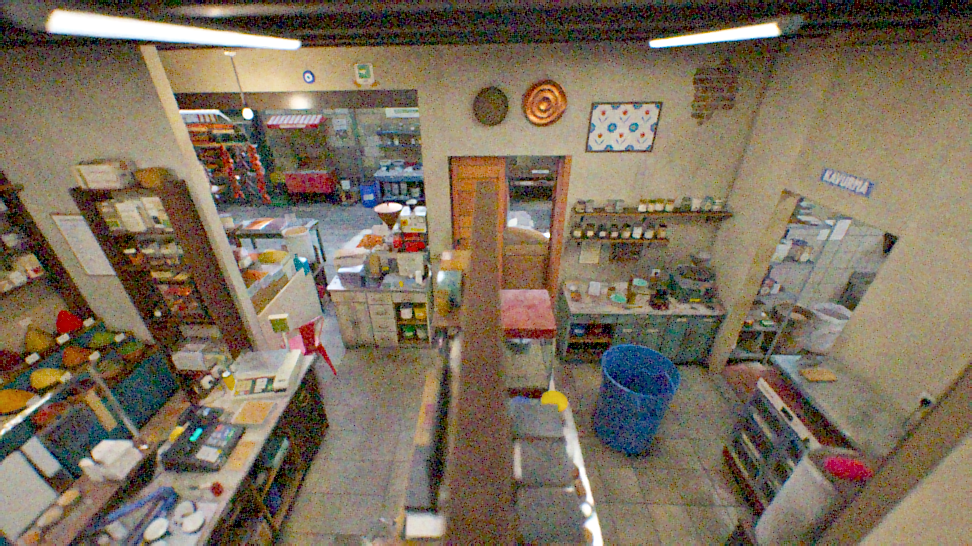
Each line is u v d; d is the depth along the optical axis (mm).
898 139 2217
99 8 888
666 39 2145
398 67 3309
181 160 2801
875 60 2352
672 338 3998
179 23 1117
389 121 8834
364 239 4755
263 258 4246
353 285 4137
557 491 1357
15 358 2986
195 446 2296
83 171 2658
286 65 3336
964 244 1907
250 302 3590
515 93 3377
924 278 2081
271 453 2710
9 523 1462
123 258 3063
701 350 4065
